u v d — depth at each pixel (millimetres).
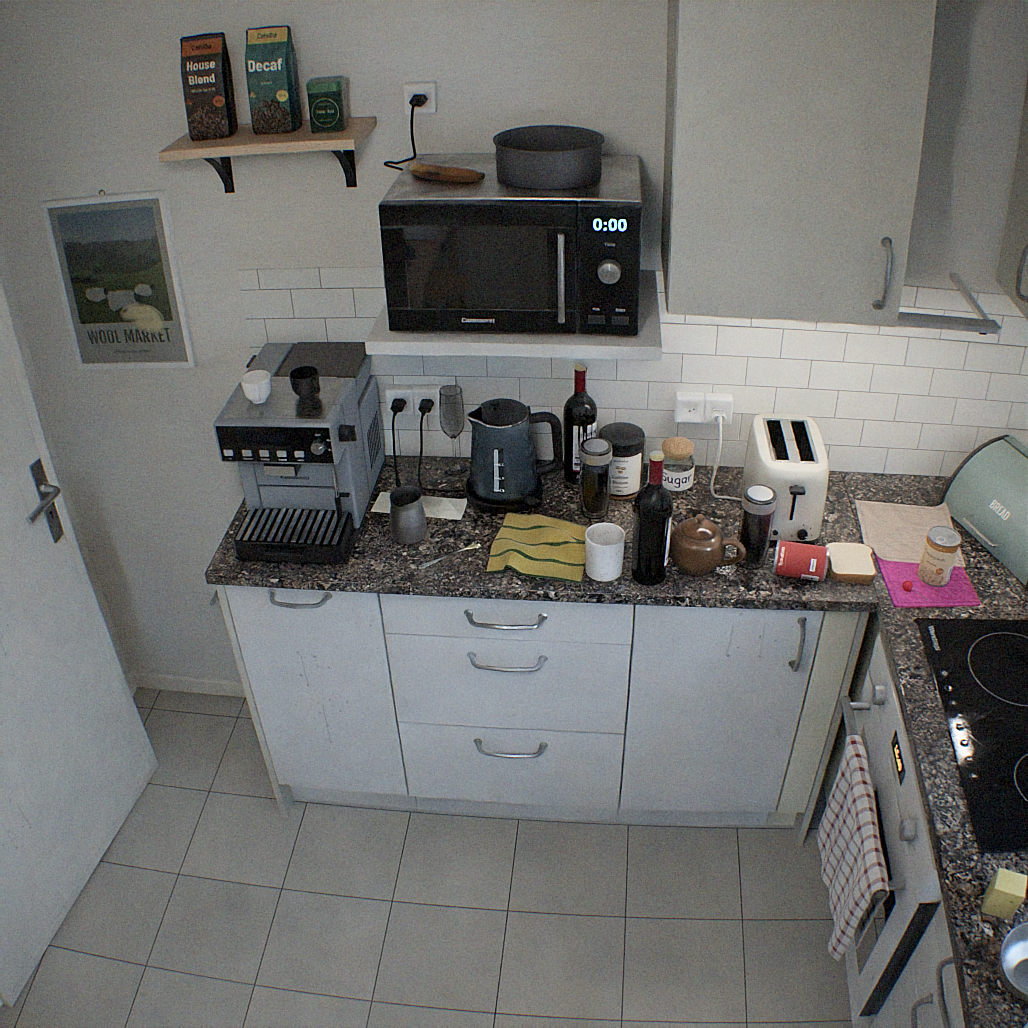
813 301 1802
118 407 2488
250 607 2223
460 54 1899
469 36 1875
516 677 2267
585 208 1701
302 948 2347
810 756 2343
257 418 1989
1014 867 1441
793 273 1774
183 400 2458
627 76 1896
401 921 2418
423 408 2320
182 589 2845
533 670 2193
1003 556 2062
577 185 1773
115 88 1980
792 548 2029
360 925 2407
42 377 2452
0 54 1932
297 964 2308
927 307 2109
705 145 1651
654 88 1905
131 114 2017
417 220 1743
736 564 2108
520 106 1956
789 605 2019
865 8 1467
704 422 2311
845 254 1739
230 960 2310
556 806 2637
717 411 2275
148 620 2938
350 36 1891
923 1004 1503
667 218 1857
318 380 2033
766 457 2093
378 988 2257
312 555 2104
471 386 2354
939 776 1612
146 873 2520
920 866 1565
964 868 1452
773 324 2181
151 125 2031
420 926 2405
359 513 2209
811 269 1765
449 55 1902
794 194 1685
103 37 1909
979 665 1818
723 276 1795
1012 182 1890
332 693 2362
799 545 2035
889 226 1695
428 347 1876
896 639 1899
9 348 1987
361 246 2175
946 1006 1432
